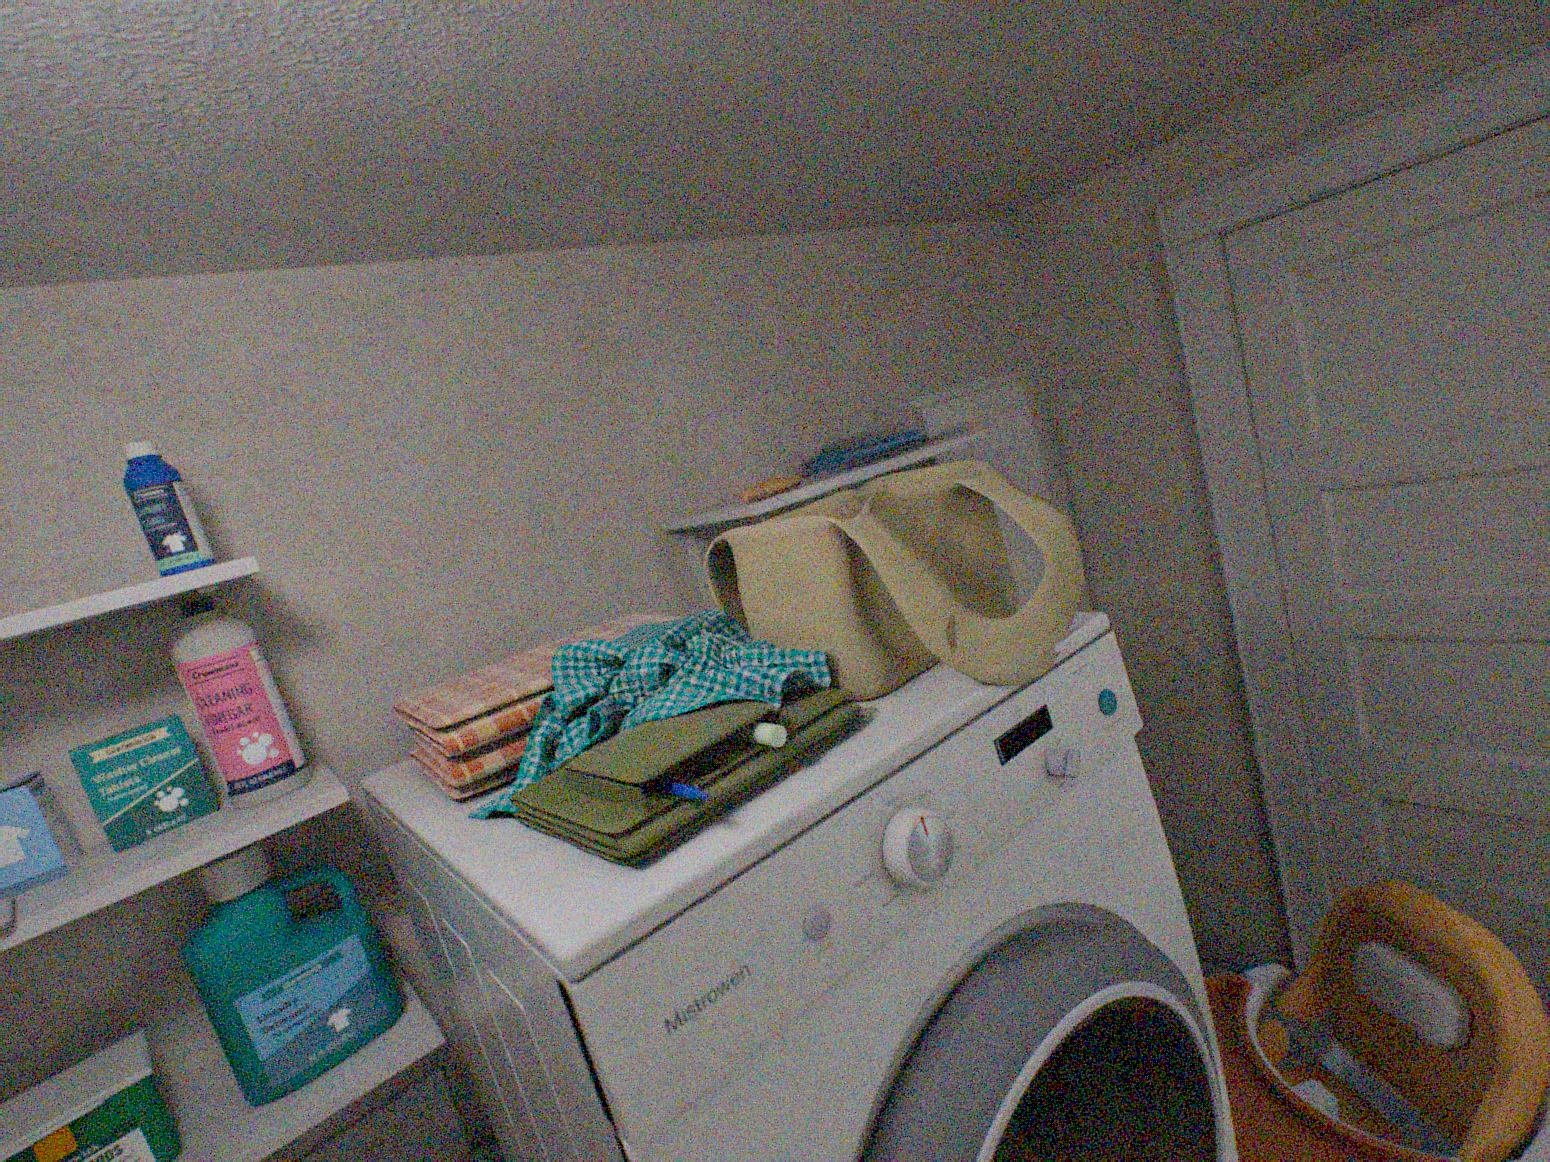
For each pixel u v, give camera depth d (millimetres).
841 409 1744
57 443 972
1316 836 1999
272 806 926
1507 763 1669
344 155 859
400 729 1192
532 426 1328
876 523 711
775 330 1642
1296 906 2096
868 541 681
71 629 974
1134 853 792
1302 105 1586
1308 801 1986
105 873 845
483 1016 752
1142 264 1906
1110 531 2183
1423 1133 1291
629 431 1435
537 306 1340
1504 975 1075
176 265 1014
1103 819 771
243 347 1089
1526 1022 1049
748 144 1136
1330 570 1806
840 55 945
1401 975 1188
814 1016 557
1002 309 2096
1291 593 1883
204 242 972
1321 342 1695
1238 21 1187
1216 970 2353
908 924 616
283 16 624
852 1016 574
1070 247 2023
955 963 639
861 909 575
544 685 780
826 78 996
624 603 1418
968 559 826
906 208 1732
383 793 856
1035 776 702
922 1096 569
